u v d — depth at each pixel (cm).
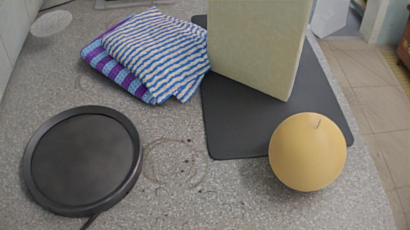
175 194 45.3
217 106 54.7
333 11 206.1
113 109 51.7
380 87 188.3
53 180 44.3
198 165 48.2
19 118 53.5
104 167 45.8
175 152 49.6
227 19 50.4
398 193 143.4
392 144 161.8
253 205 44.3
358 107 177.9
